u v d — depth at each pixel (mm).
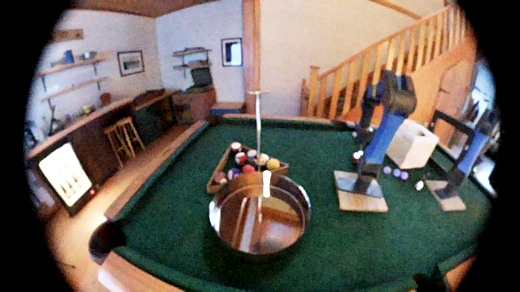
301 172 665
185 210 472
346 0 1836
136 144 2201
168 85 3075
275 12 2166
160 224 408
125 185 1463
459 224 282
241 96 3070
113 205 383
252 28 2254
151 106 2263
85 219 905
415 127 702
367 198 491
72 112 1116
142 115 2076
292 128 1072
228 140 915
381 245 336
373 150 431
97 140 1279
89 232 809
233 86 2978
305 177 636
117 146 1814
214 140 914
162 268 260
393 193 512
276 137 951
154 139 2523
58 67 688
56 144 743
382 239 352
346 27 2111
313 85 1879
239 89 2999
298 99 2965
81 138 1043
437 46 1162
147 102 2159
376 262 295
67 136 861
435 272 184
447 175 507
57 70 711
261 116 1142
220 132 1011
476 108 1813
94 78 1383
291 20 2213
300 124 1065
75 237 691
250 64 2597
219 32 2436
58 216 762
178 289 222
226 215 466
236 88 2994
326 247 366
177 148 746
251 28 2256
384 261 290
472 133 347
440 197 408
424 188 503
